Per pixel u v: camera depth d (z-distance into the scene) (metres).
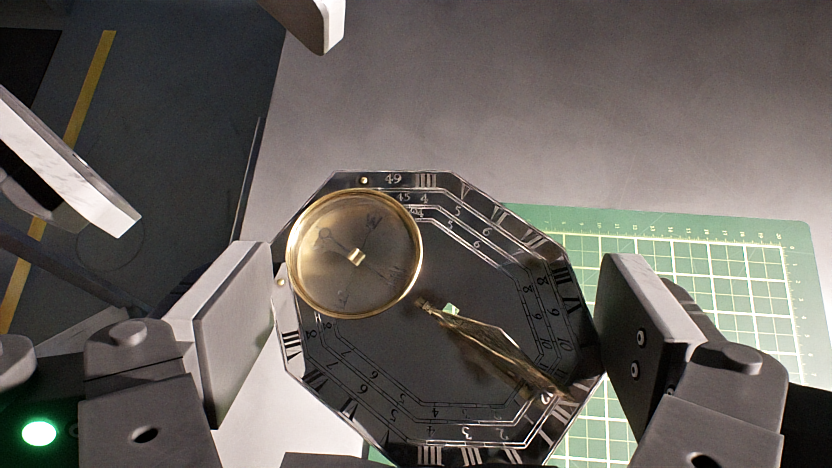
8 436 0.078
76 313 1.347
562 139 0.442
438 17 0.492
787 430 0.074
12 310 1.355
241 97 1.561
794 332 0.378
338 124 0.455
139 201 1.452
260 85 1.574
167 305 0.103
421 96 0.462
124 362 0.078
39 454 0.080
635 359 0.099
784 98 0.450
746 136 0.438
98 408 0.061
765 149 0.433
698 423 0.060
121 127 1.538
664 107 0.450
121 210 0.111
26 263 1.399
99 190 0.104
